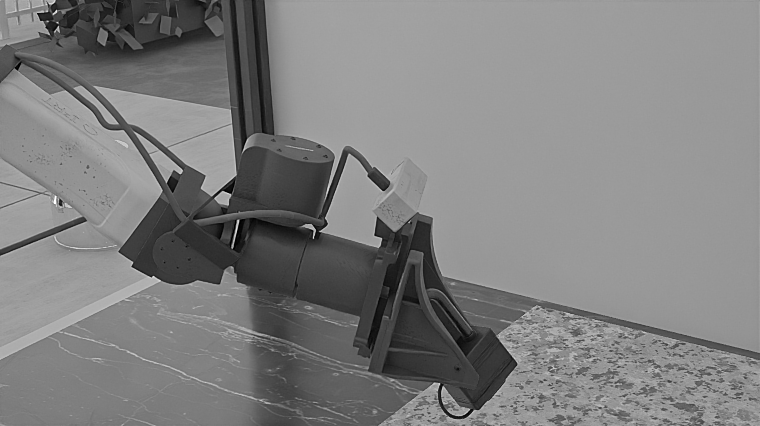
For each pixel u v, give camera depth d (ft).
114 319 4.597
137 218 2.960
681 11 3.903
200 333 4.449
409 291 2.959
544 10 4.199
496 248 4.647
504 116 4.436
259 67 5.025
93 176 2.950
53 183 2.961
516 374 4.038
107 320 4.591
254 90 5.000
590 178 4.300
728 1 3.800
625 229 4.280
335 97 4.894
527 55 4.297
